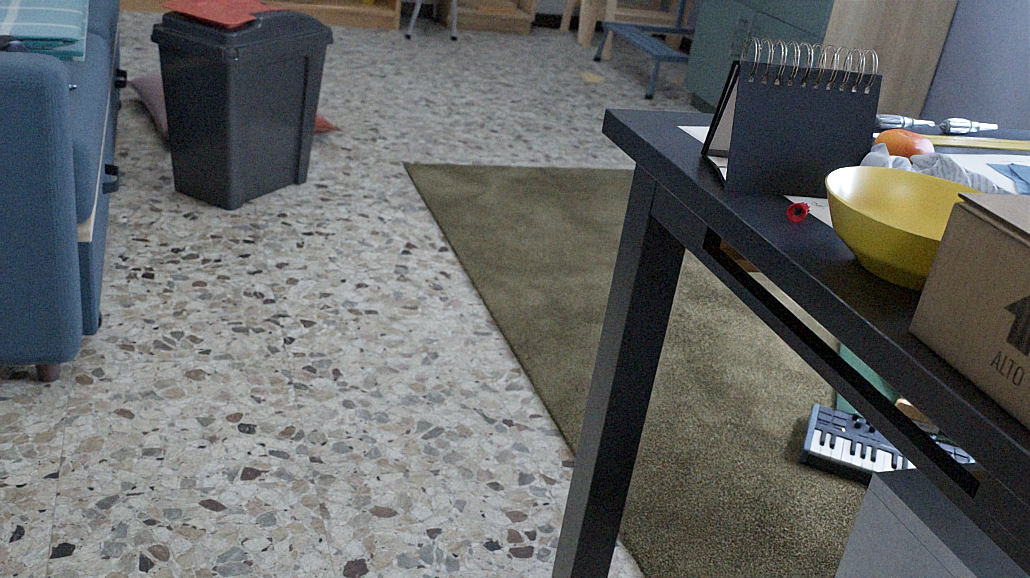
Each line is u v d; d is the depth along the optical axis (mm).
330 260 2453
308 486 1674
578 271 2575
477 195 2959
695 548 1654
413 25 4635
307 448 1766
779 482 1860
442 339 2183
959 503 718
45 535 1485
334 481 1695
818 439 1943
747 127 944
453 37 4739
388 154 3202
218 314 2141
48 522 1510
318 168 3002
